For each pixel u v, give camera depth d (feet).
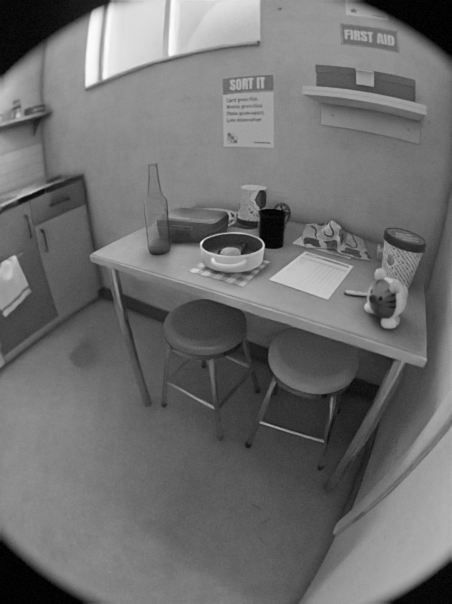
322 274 2.410
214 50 2.729
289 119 2.907
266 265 2.539
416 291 2.235
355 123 2.559
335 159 2.917
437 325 2.165
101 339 5.437
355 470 3.269
